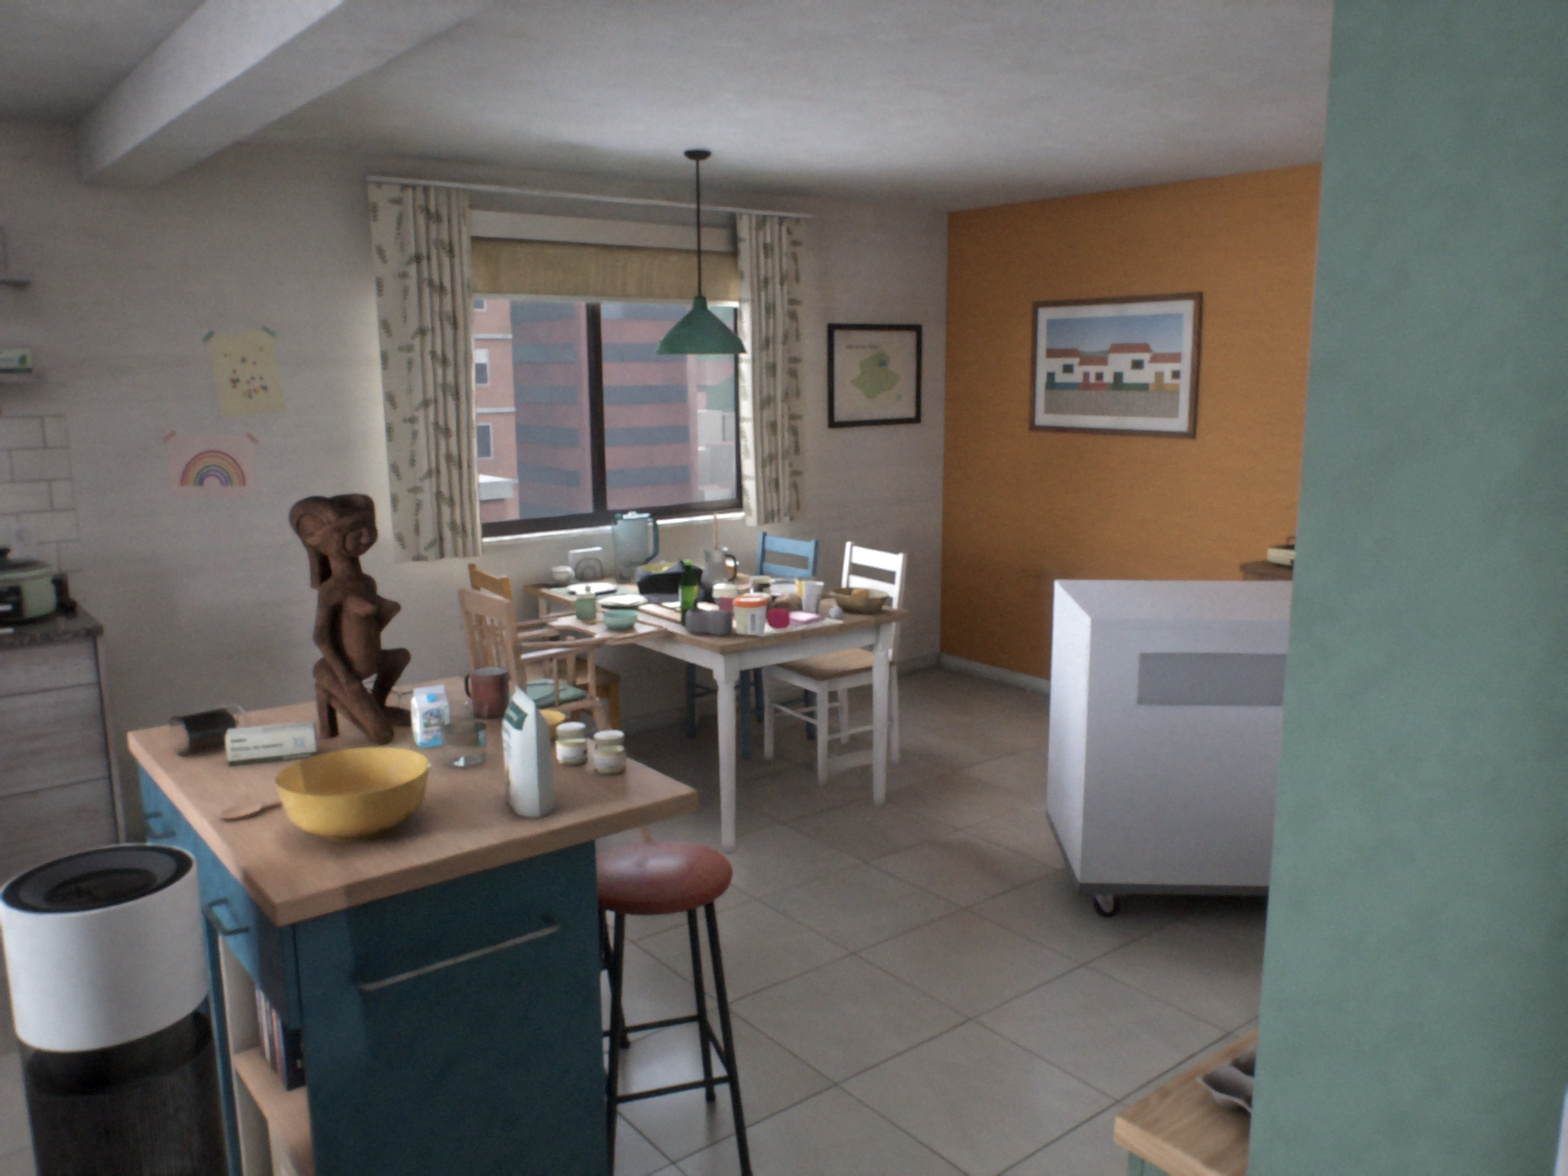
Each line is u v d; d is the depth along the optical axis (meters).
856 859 4.087
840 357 5.899
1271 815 3.507
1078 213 5.588
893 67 3.145
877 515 6.213
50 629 3.453
